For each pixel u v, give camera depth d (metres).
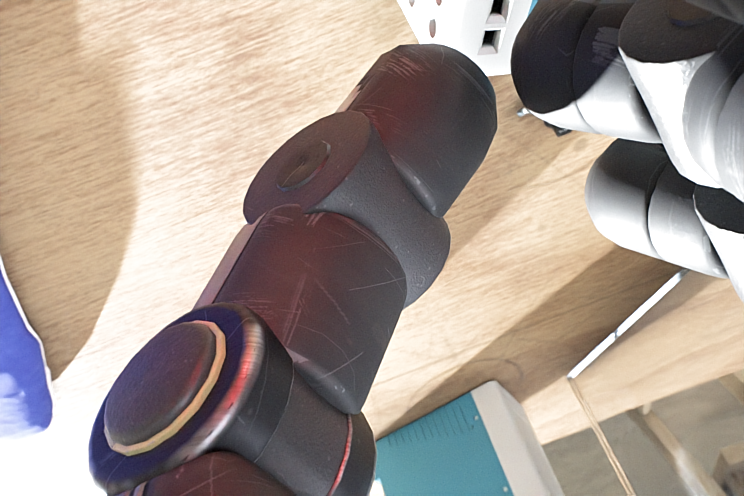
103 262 0.299
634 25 0.098
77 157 0.259
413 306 0.382
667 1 0.097
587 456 2.890
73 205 0.274
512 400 0.478
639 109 0.102
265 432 0.092
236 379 0.091
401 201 0.119
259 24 0.241
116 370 0.353
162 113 0.255
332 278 0.107
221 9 0.233
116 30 0.230
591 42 0.105
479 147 0.128
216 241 0.308
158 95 0.250
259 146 0.277
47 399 0.334
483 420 0.454
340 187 0.111
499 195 0.336
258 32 0.242
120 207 0.281
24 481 0.402
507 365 0.457
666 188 0.122
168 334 0.101
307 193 0.115
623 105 0.103
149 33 0.233
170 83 0.248
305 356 0.101
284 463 0.095
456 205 0.332
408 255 0.121
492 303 0.400
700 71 0.087
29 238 0.280
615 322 0.453
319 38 0.250
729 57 0.084
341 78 0.264
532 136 0.313
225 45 0.243
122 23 0.228
